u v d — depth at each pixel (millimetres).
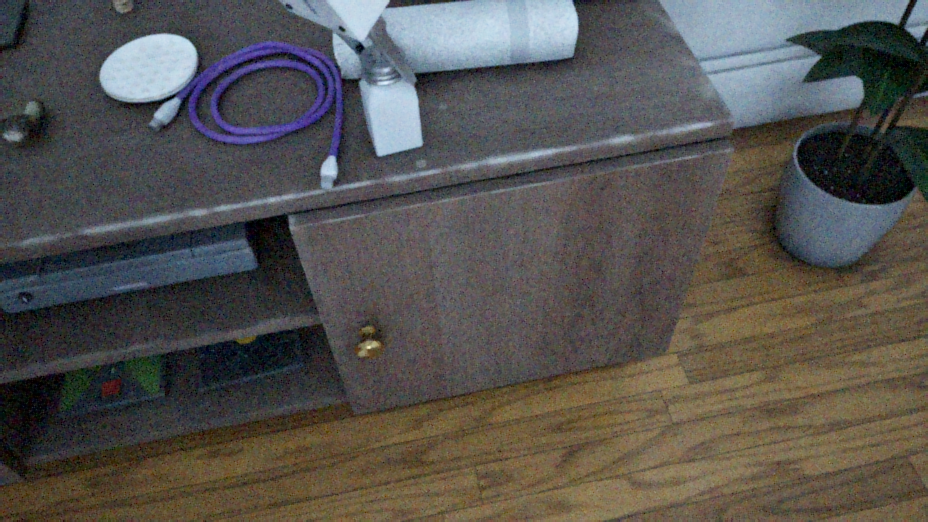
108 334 840
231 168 705
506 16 735
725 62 1327
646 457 1054
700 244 841
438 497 1033
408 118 679
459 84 766
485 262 789
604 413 1099
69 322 853
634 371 1139
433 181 700
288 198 681
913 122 1446
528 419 1099
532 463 1057
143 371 1010
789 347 1153
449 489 1039
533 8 738
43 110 757
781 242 1267
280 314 846
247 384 1008
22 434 964
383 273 770
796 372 1126
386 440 1088
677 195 765
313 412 1122
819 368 1128
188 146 727
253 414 981
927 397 1091
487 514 1015
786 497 1010
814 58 1354
